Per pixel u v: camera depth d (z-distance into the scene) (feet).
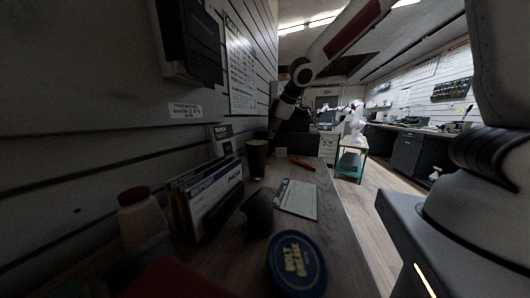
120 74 0.686
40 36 0.477
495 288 0.510
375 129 9.602
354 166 6.375
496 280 0.535
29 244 0.517
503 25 0.548
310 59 0.996
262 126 3.231
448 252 0.645
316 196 1.094
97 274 0.565
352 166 6.434
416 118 7.202
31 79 0.467
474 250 0.650
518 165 0.544
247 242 0.707
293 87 1.167
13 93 0.440
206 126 1.394
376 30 5.637
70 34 0.535
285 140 2.419
